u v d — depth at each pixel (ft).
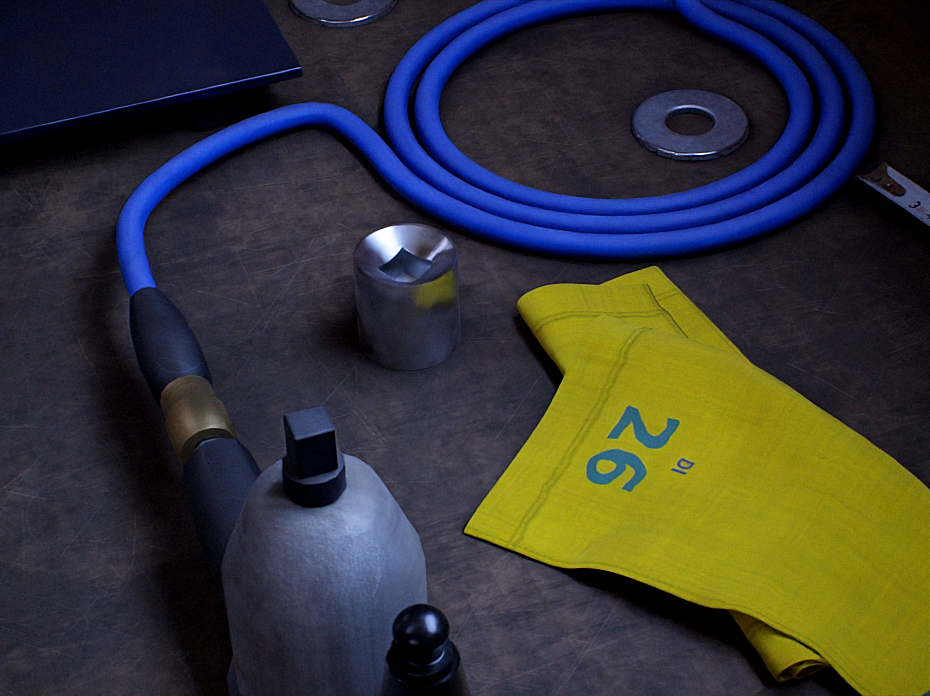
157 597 2.756
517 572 2.773
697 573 2.692
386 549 2.109
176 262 3.280
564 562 2.770
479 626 2.704
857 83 3.532
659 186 3.395
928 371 3.046
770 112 3.542
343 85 3.634
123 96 3.444
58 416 3.022
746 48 3.652
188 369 2.863
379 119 3.555
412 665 1.917
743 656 2.655
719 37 3.690
